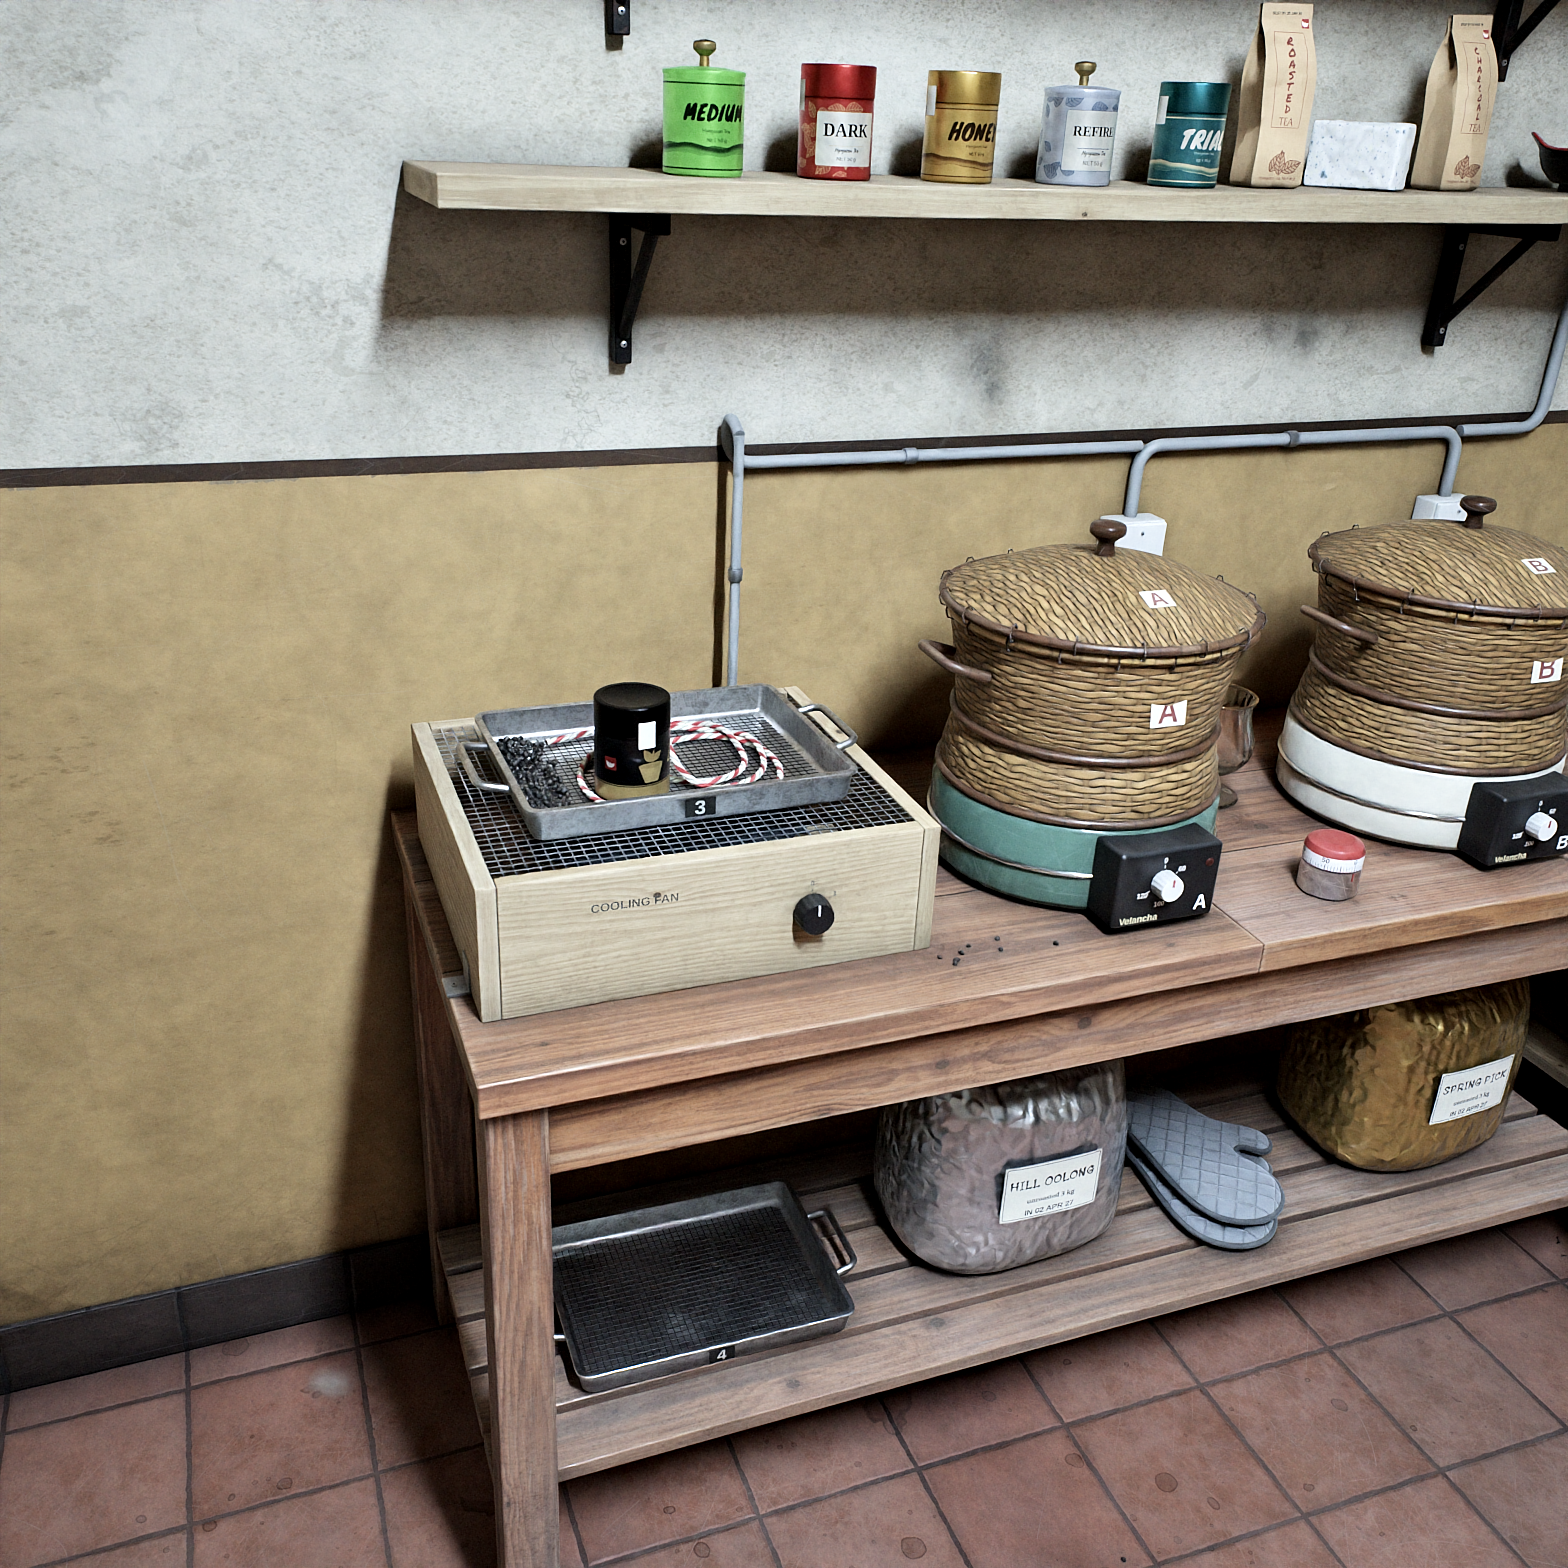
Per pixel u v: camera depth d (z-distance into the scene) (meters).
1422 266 1.894
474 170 1.316
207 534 1.502
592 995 1.341
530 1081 1.245
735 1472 1.756
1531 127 1.868
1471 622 1.583
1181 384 1.839
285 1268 1.890
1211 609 1.464
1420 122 1.808
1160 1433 1.836
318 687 1.606
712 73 1.352
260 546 1.525
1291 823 1.757
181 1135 1.769
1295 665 2.093
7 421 1.400
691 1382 1.658
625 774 1.389
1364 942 1.549
